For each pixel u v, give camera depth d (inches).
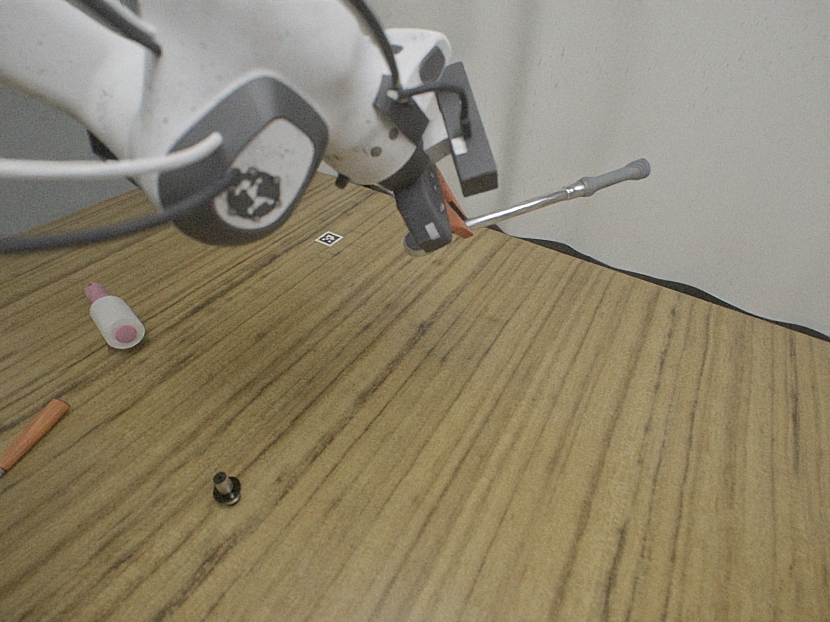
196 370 25.62
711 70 24.54
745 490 20.57
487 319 29.38
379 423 23.06
